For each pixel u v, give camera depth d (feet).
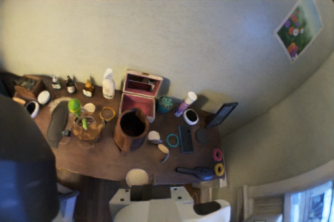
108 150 1.526
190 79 1.901
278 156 1.906
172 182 1.599
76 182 3.019
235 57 1.411
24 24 0.591
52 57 1.341
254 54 1.279
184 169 1.704
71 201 2.307
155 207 0.279
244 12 0.803
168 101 1.954
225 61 1.507
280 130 2.023
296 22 0.494
